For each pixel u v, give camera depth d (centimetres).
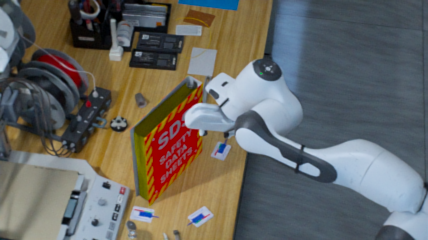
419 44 388.5
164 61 270.2
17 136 248.5
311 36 391.1
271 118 175.6
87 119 246.2
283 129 177.7
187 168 241.3
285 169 336.4
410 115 357.8
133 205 232.0
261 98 181.2
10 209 218.2
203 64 270.0
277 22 397.4
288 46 386.1
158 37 277.9
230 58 273.1
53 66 239.1
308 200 326.0
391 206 167.0
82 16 268.5
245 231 315.5
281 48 385.1
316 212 322.2
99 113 250.8
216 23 284.7
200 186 236.9
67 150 245.1
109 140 248.0
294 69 375.8
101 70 268.1
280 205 324.1
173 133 221.6
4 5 203.5
